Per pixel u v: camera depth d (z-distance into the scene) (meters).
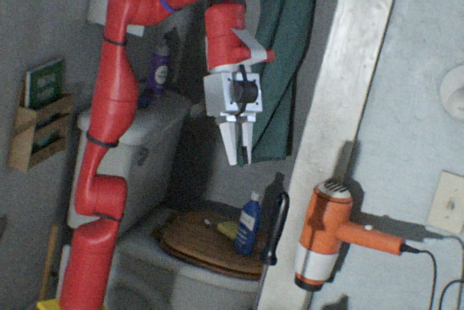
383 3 1.995
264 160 3.767
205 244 3.456
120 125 2.171
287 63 3.580
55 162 3.301
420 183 2.087
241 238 3.439
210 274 3.396
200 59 3.859
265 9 3.637
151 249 3.448
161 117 3.451
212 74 1.842
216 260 3.379
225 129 1.828
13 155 2.950
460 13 1.977
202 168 3.972
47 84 2.996
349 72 2.050
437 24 1.995
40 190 3.257
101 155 2.195
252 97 1.829
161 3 2.096
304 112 3.793
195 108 3.916
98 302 2.317
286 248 2.189
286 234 2.181
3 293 3.231
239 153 3.716
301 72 3.757
